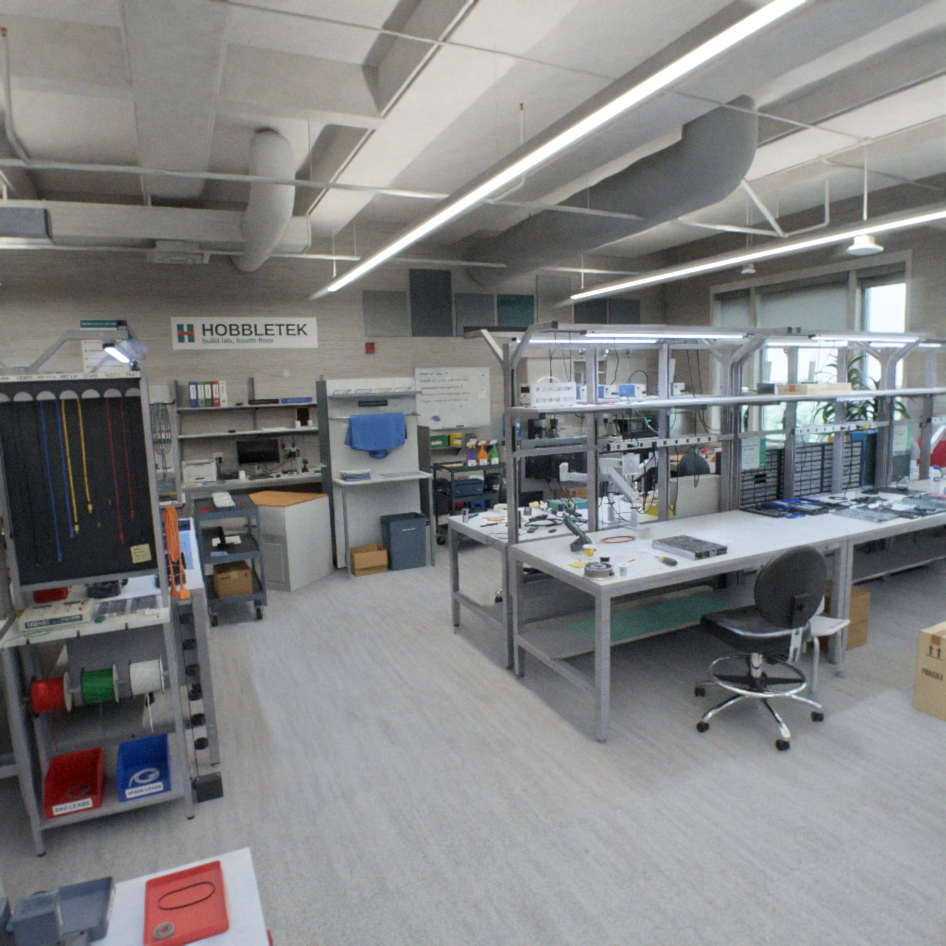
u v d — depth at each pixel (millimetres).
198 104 4143
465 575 6034
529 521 4382
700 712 3392
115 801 2553
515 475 3800
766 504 4630
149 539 2750
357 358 8442
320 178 6307
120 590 2814
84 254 6984
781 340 5258
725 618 3270
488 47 3585
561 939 2002
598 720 3125
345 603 5344
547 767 2956
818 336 4201
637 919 2067
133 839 2509
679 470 6048
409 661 4172
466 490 6924
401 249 8528
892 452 5323
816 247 7714
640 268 10217
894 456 5470
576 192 6633
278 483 7452
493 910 2131
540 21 3325
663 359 4176
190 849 2453
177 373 7538
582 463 4377
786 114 4983
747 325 9180
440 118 4563
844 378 4975
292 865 2365
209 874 1138
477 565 6355
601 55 4185
